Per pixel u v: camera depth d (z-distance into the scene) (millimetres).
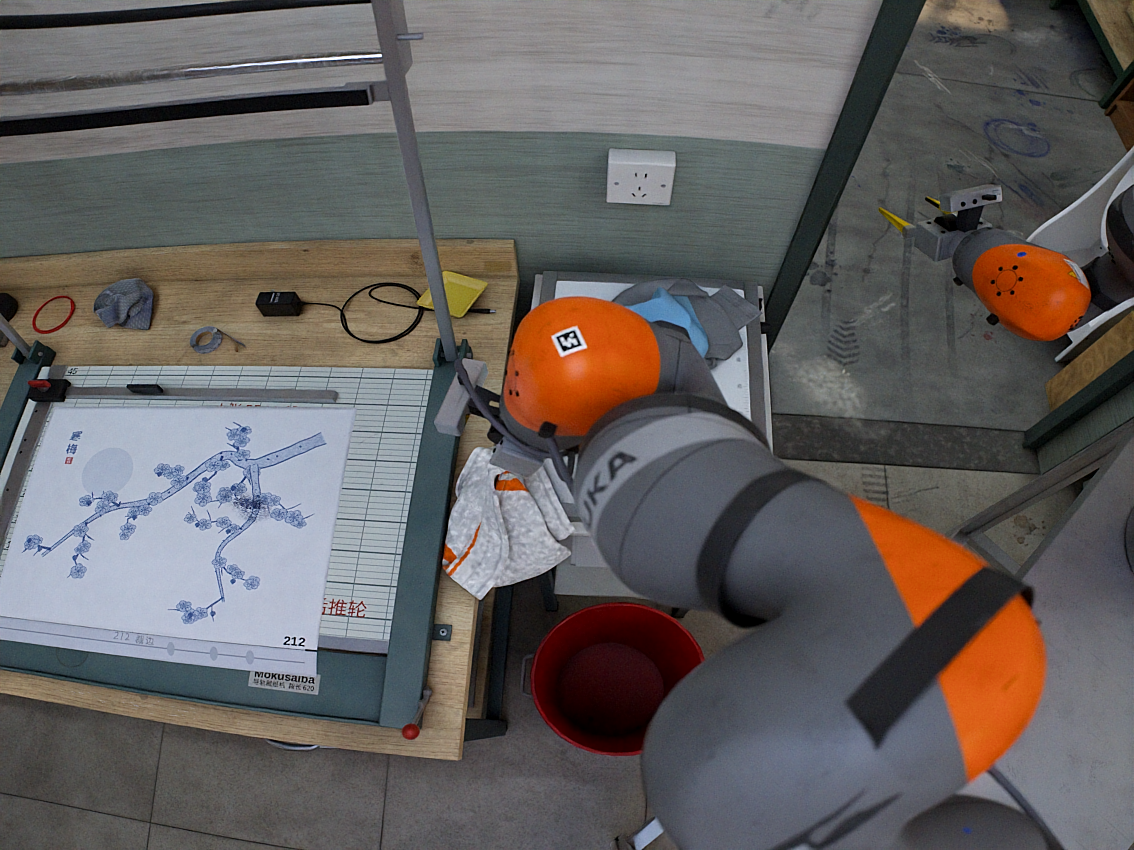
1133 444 1009
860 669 307
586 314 565
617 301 1088
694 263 1142
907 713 292
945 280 2176
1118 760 825
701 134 865
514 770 1634
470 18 703
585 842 1565
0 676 926
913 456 1933
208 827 1569
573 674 1713
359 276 1189
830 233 2248
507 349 1129
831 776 294
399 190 1002
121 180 959
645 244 1103
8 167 917
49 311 1191
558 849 1559
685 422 464
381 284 1182
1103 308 821
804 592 365
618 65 763
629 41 727
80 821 1563
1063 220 1900
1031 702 303
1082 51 2742
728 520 403
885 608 325
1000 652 300
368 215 1059
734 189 962
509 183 982
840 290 2155
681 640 1376
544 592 1537
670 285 1073
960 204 864
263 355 1133
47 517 1004
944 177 2370
